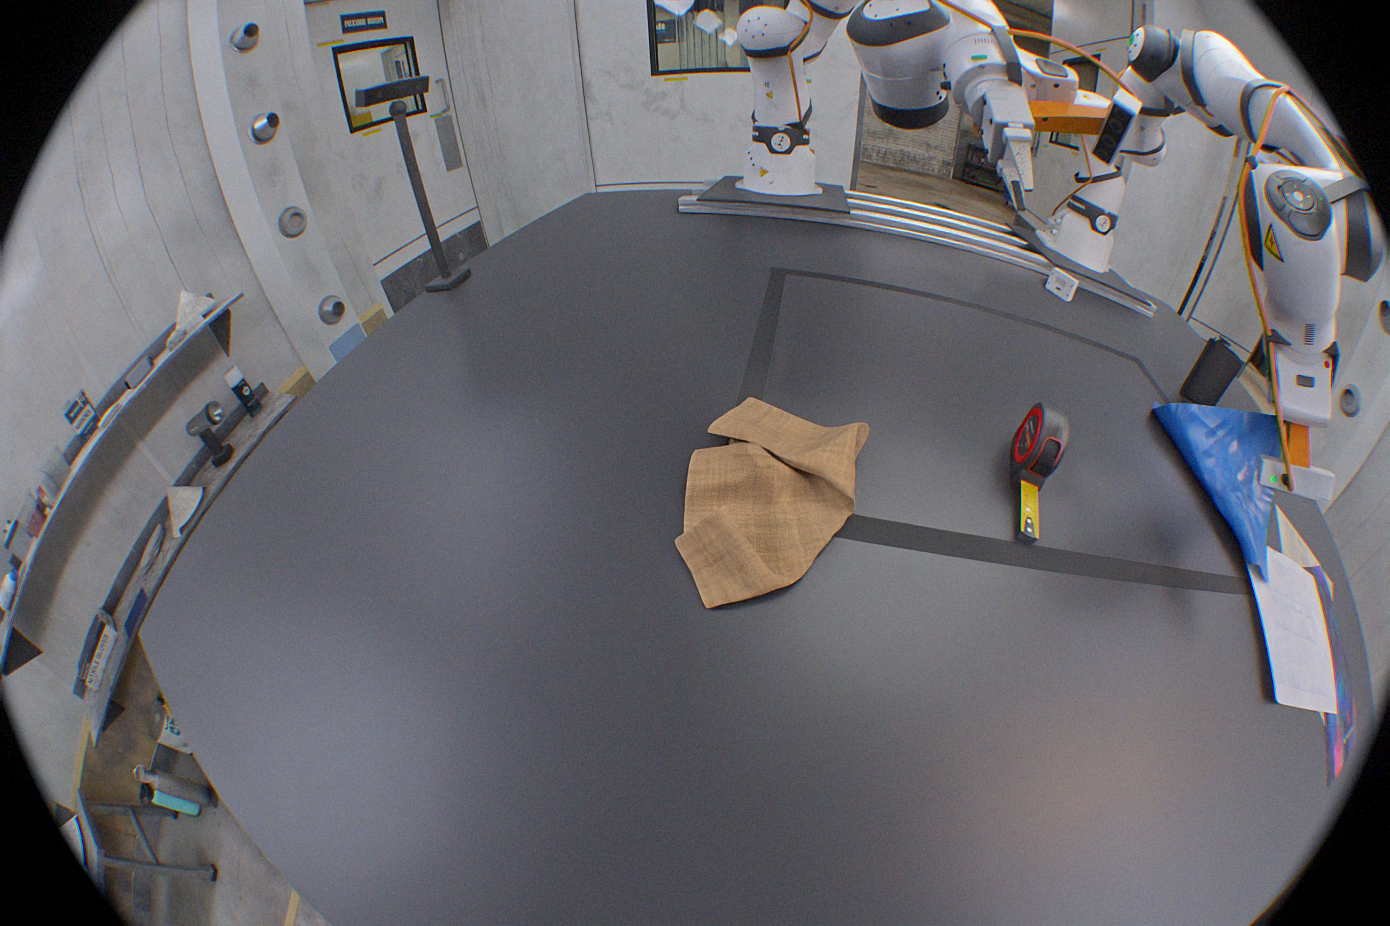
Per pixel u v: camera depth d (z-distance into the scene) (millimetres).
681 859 138
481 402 355
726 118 1691
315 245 1028
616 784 162
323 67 789
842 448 261
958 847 125
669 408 336
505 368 390
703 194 728
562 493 281
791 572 230
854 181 1780
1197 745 107
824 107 1529
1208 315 1204
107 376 389
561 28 1329
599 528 261
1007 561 228
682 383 357
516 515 269
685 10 2612
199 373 768
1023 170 217
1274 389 113
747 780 162
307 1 464
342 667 190
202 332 743
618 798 157
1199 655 148
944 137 6301
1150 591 193
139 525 562
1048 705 163
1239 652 132
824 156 1726
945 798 144
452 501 279
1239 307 1031
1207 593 176
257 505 280
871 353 385
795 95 559
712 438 311
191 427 685
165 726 462
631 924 115
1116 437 301
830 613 217
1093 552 223
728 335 409
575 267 566
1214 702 119
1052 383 359
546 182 2064
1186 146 715
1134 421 318
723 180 838
